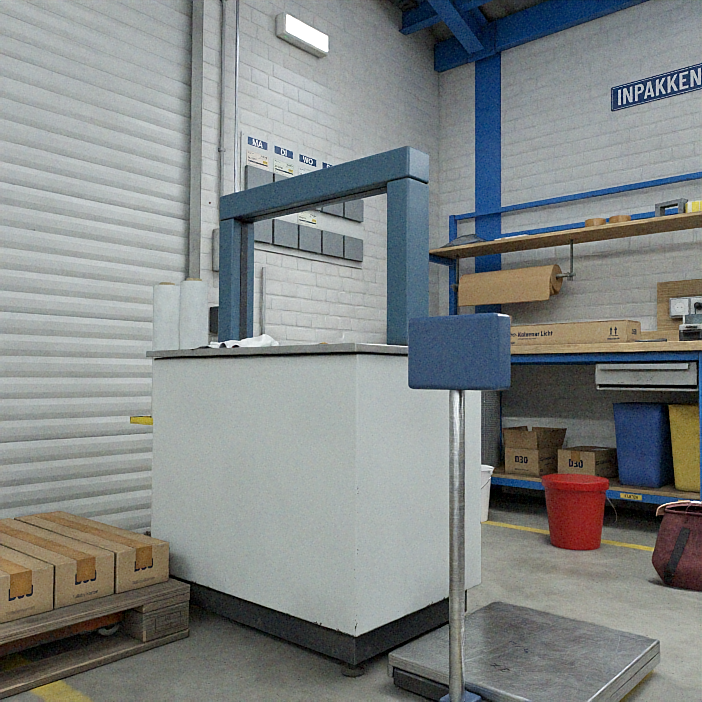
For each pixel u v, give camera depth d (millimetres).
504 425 4323
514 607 1914
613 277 3899
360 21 4106
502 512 3677
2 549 1836
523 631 1733
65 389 2643
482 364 1355
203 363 1987
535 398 4191
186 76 3123
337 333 3904
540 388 4170
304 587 1691
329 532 1641
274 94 3568
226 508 1899
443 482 1857
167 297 2526
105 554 1792
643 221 3424
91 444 2709
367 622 1608
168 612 1844
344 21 3998
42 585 1662
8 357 2490
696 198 3621
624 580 2449
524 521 3449
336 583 1621
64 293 2660
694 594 2294
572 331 3274
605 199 3942
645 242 3784
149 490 2906
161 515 2105
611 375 3124
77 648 1810
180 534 2037
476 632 1724
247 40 3437
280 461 1760
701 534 2338
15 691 1542
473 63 4553
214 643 1849
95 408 2734
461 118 4599
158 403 2133
